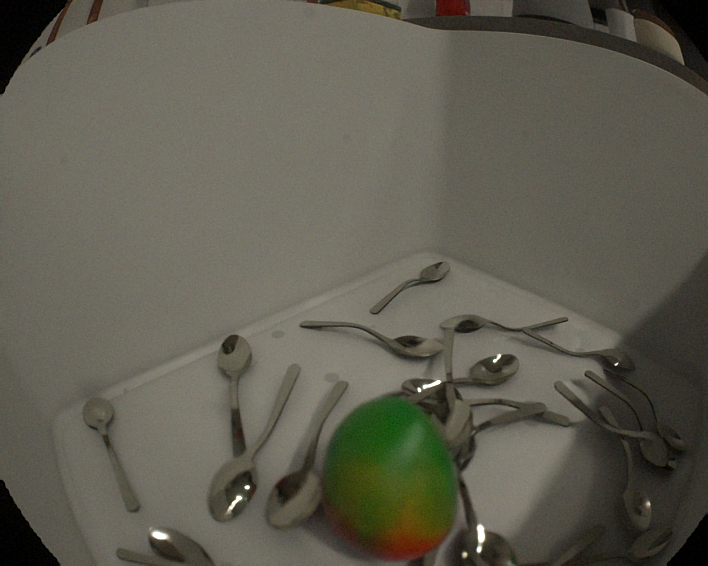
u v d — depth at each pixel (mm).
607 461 207
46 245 187
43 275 191
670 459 182
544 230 384
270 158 308
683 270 264
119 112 199
